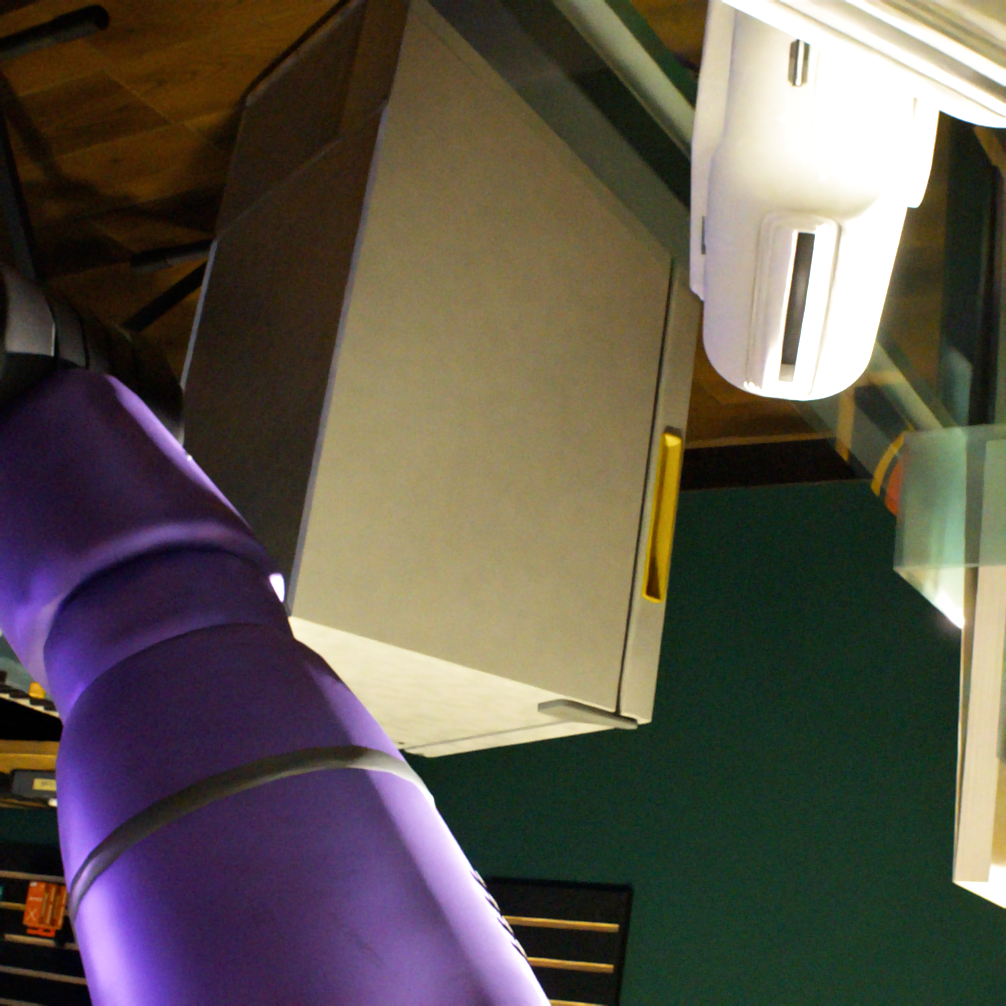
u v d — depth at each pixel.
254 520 1.804
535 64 0.556
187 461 0.628
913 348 2.778
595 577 1.877
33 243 2.308
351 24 1.981
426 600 1.748
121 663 0.548
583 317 1.916
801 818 3.022
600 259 1.942
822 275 0.401
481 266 1.844
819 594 3.131
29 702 2.411
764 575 3.201
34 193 2.634
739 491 3.281
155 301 2.523
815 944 2.940
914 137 0.402
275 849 0.488
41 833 3.979
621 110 0.593
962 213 1.025
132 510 0.580
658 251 1.995
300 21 2.095
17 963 3.875
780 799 3.053
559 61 0.555
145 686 0.534
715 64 0.390
